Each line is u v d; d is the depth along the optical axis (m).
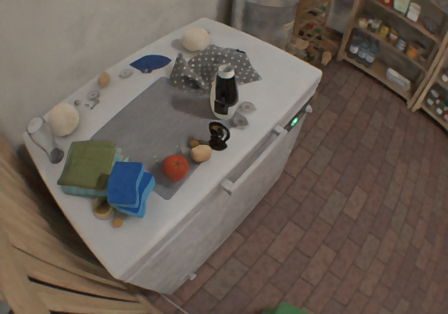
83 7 0.720
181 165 0.593
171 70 0.870
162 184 0.617
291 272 1.268
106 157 0.643
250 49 0.959
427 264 1.195
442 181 1.591
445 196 1.504
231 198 0.863
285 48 1.339
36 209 0.677
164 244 0.602
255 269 1.283
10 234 0.348
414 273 1.175
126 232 0.544
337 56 2.361
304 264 1.293
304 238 1.385
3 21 0.480
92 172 0.615
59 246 0.620
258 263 1.303
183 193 0.609
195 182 0.627
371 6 2.016
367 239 1.360
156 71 0.866
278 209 1.493
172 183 0.620
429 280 1.118
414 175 1.631
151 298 1.162
